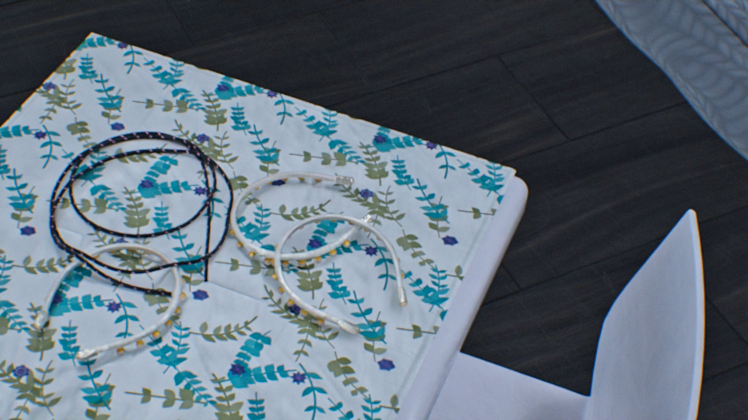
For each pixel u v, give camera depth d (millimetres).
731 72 689
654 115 2562
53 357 1152
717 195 2403
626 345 1333
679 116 2562
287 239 1239
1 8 2741
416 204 1305
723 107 706
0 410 1110
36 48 2649
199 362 1152
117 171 1325
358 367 1154
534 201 2377
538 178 2421
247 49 2672
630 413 1253
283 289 1197
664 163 2462
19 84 2566
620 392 1307
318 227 1277
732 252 2300
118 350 1149
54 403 1116
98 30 2700
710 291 2231
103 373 1141
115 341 1148
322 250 1236
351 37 2713
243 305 1202
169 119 1386
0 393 1122
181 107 1401
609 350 1387
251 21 2741
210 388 1132
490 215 1297
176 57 2645
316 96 2572
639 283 1347
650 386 1229
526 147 2483
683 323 1209
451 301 1213
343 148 1362
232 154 1350
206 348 1164
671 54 706
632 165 2455
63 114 1386
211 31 2712
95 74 1436
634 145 2496
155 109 1397
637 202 2383
